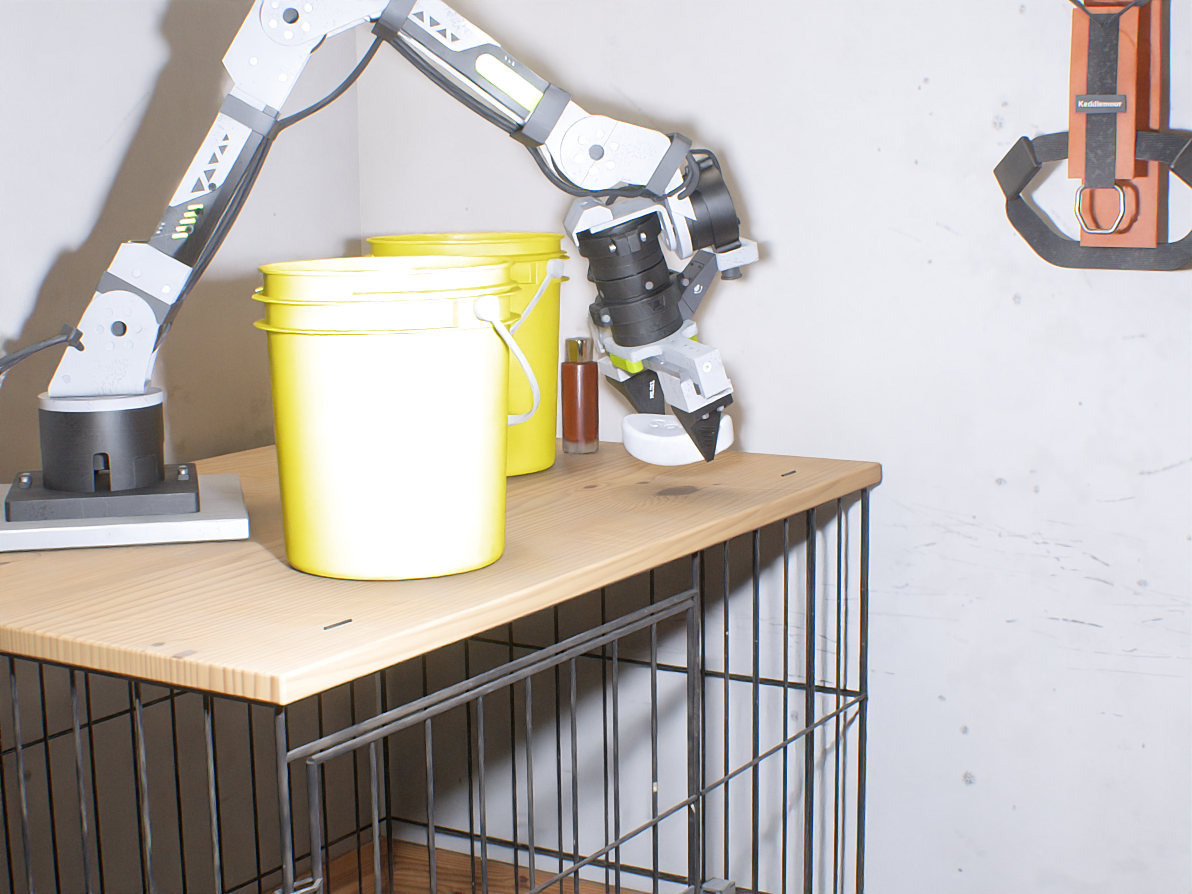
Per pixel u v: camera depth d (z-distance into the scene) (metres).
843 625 1.765
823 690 1.784
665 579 1.857
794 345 1.752
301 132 1.902
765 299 1.761
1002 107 1.619
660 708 1.880
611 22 1.805
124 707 1.746
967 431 1.676
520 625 1.954
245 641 1.110
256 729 1.904
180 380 1.782
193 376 1.796
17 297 1.606
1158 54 1.502
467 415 1.259
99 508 1.407
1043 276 1.621
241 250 1.840
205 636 1.123
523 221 1.887
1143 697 1.623
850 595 1.757
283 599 1.215
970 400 1.671
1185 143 1.457
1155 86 1.506
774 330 1.761
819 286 1.731
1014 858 1.705
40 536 1.366
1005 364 1.650
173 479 1.479
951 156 1.649
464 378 1.253
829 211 1.716
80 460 1.425
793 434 1.765
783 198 1.738
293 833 1.919
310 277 1.231
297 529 1.280
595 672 1.914
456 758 2.021
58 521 1.394
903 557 1.724
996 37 1.613
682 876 1.873
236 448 1.854
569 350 1.769
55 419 1.427
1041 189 1.611
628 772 1.910
